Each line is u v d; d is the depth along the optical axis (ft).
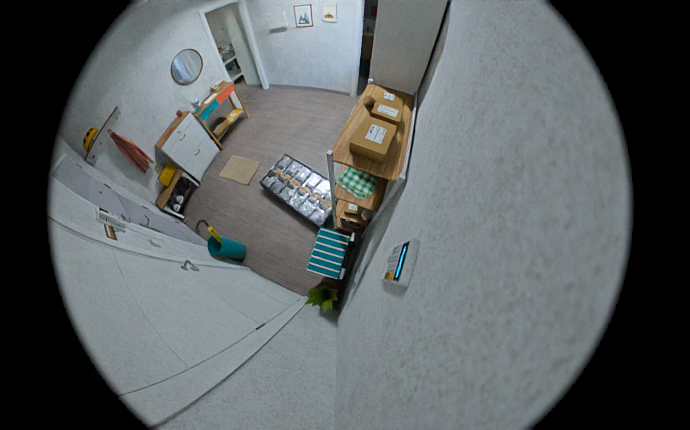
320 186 6.224
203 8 2.126
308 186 6.177
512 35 0.212
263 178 6.339
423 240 1.021
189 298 1.580
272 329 2.058
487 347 0.235
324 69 7.714
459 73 0.908
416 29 1.686
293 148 7.449
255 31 5.594
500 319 0.250
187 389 0.349
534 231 0.246
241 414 0.426
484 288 0.370
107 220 1.023
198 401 0.324
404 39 1.964
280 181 6.287
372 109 2.453
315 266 3.553
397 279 1.020
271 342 1.727
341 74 7.769
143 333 0.483
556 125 0.165
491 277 0.360
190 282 2.013
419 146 1.923
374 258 2.529
